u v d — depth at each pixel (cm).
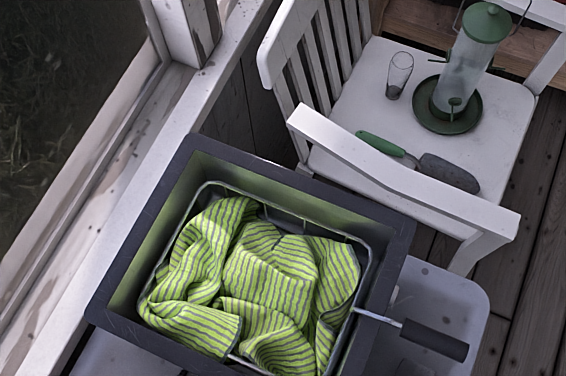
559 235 159.6
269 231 73.8
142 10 78.0
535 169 167.8
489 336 149.3
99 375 77.5
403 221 63.7
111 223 81.4
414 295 80.4
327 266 68.9
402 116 127.5
